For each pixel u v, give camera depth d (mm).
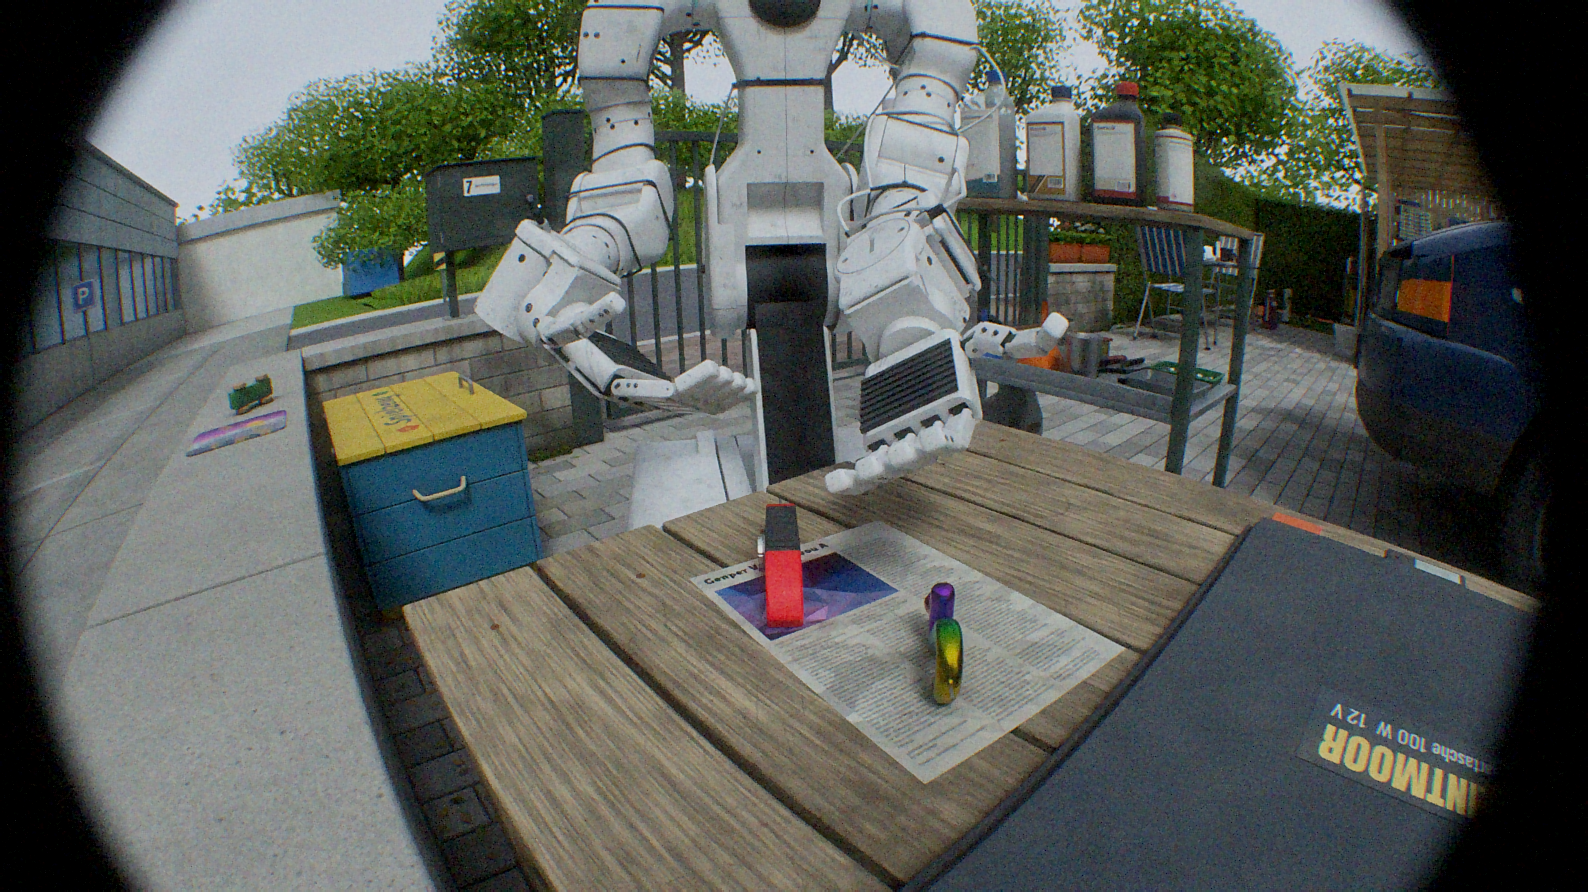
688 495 1100
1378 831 177
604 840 257
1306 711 262
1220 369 3881
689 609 438
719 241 920
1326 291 7894
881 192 708
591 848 253
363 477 1275
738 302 965
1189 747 259
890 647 392
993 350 437
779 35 804
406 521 1363
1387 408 1340
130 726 269
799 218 958
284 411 1053
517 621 423
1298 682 284
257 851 218
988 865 218
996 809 253
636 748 315
